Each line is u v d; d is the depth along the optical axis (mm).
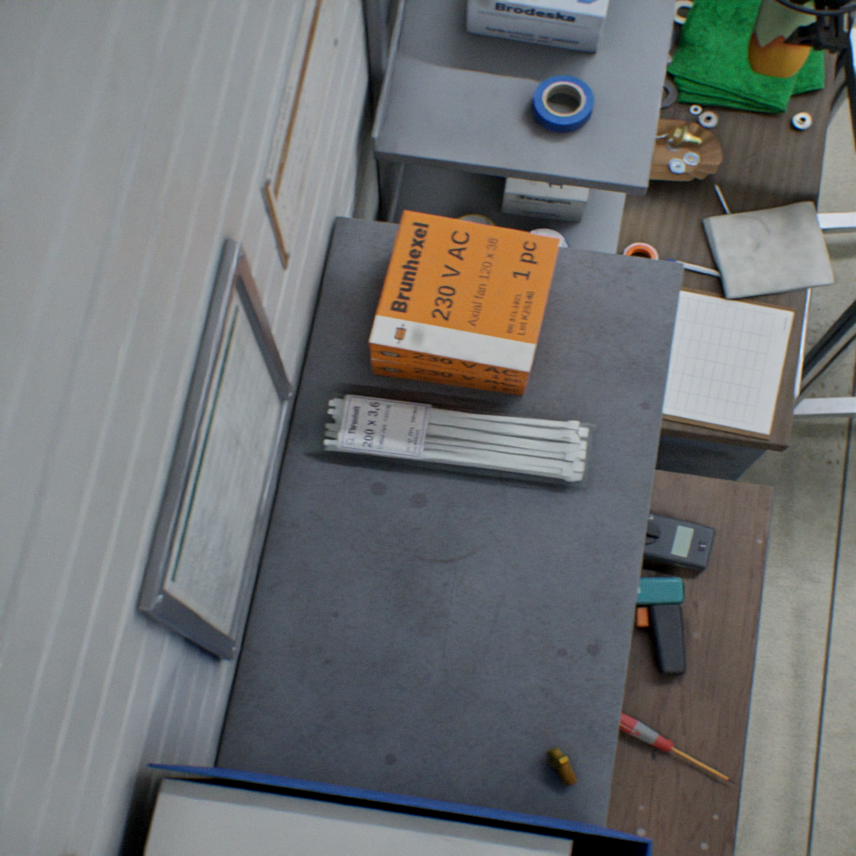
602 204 1629
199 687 997
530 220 1623
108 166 573
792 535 2942
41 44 480
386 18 1389
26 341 516
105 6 536
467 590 1162
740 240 2149
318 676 1143
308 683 1141
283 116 924
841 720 2837
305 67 974
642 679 1991
